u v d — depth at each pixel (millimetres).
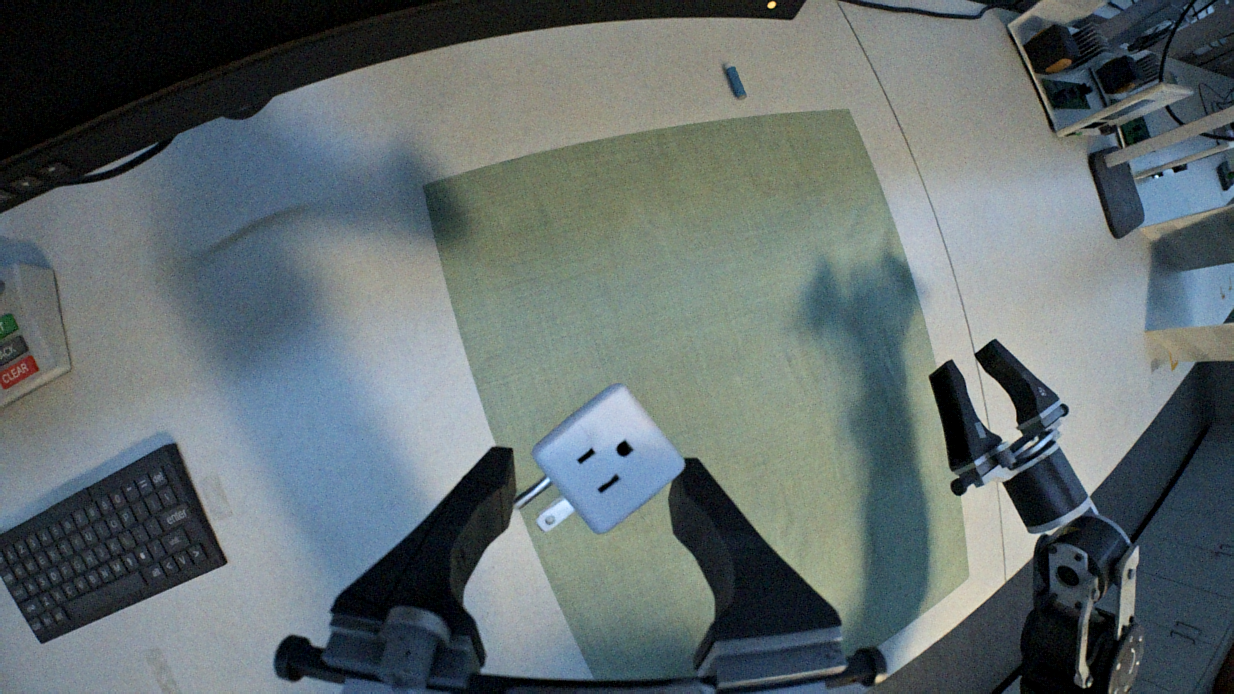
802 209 403
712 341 374
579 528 341
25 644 205
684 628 355
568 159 356
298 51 125
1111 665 182
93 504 227
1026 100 529
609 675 338
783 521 380
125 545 235
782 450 383
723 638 104
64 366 233
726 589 128
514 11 151
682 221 375
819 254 404
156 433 263
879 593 402
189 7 89
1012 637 1525
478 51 344
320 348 305
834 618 110
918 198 443
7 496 214
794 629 107
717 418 371
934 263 441
